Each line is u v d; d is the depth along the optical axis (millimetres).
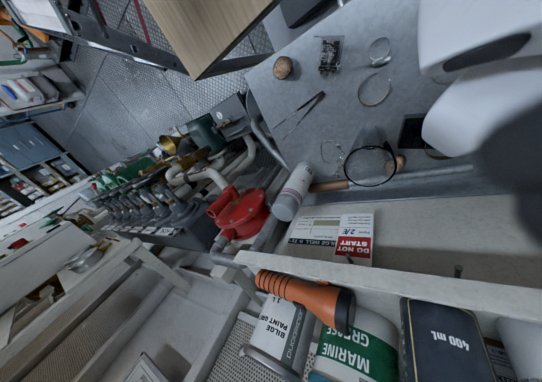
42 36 1569
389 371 222
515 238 274
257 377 470
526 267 243
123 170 1816
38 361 906
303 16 811
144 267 1234
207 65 517
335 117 428
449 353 148
